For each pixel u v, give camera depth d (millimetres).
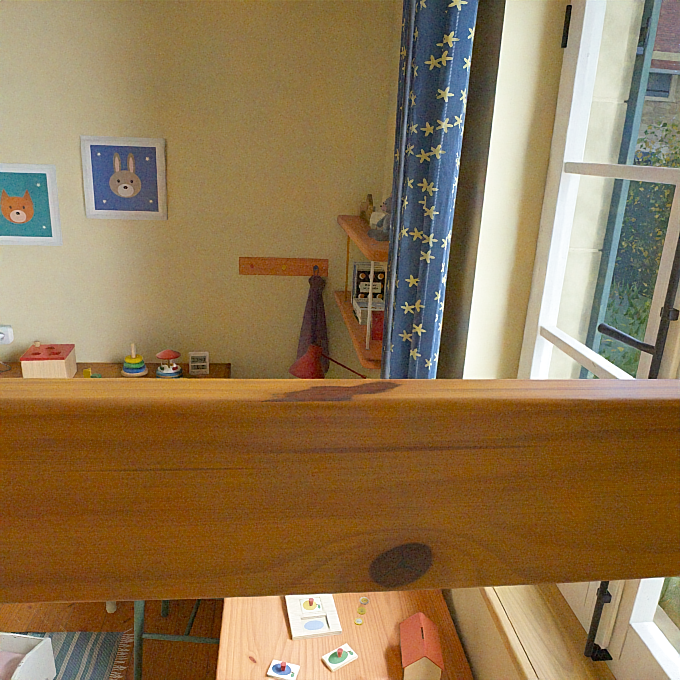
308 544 235
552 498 241
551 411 228
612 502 245
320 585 242
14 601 230
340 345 2794
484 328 1438
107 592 232
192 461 218
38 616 2255
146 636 1942
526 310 1435
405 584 247
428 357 1394
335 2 2332
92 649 2114
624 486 243
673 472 244
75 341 2652
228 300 2668
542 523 244
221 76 2373
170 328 2680
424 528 239
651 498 247
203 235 2566
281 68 2388
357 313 2243
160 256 2574
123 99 2361
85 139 2373
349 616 1472
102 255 2546
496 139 1298
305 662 1332
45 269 2538
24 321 2599
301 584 241
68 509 219
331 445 222
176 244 2565
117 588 232
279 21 2332
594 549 252
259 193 2535
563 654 1086
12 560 223
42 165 2386
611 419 232
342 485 228
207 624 2265
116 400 210
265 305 2694
